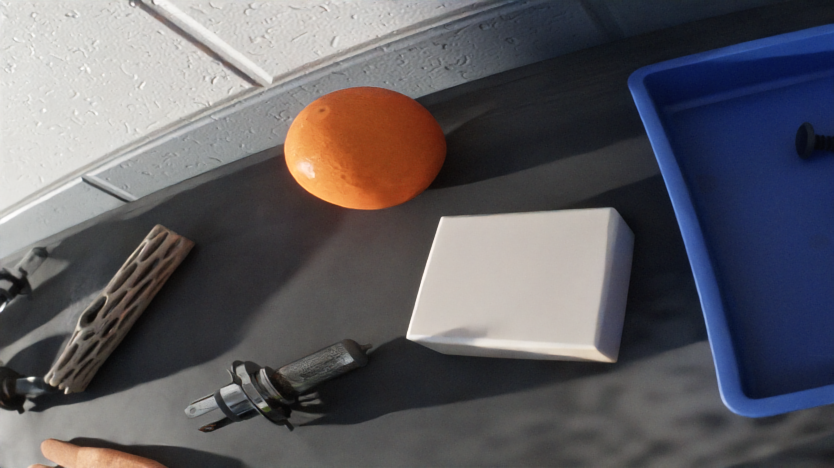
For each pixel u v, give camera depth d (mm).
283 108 421
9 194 510
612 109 302
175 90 396
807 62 242
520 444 238
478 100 350
